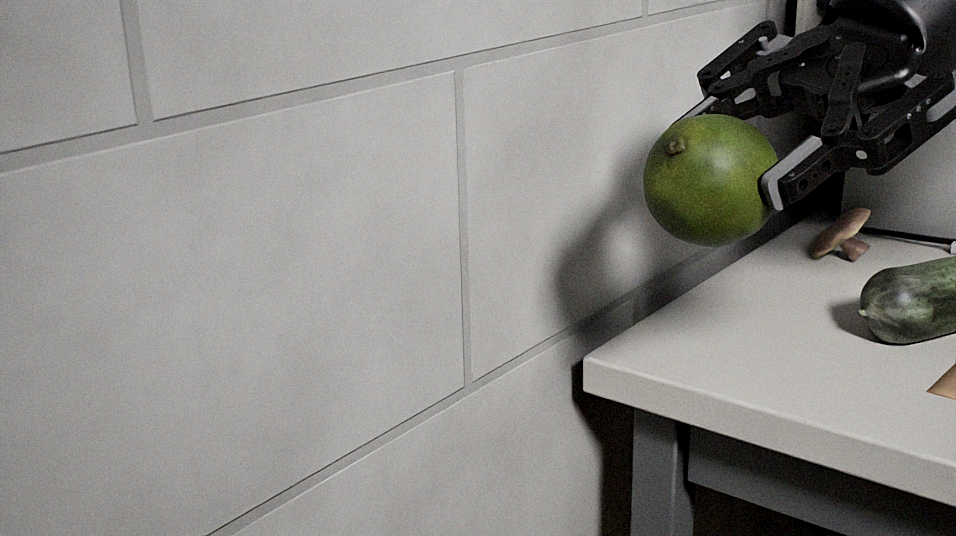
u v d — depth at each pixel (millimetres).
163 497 481
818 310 790
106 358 442
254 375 510
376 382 583
